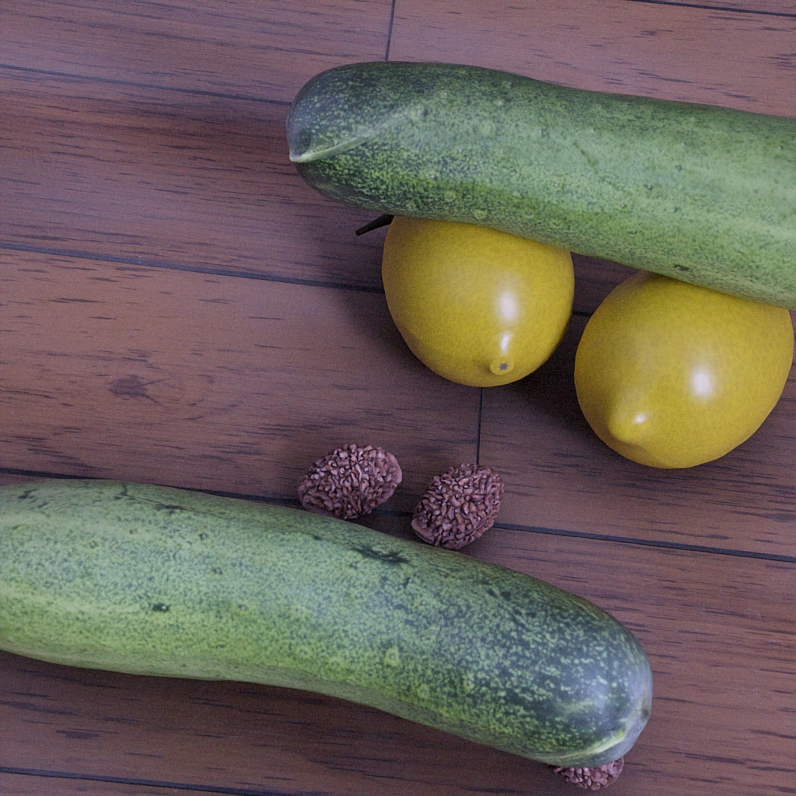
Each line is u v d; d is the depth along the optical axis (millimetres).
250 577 327
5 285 440
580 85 527
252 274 453
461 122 371
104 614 330
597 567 393
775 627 386
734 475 418
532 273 395
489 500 385
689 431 382
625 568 394
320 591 325
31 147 480
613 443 396
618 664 313
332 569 327
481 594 322
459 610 320
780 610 390
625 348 382
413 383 430
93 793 341
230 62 518
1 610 334
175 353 429
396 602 323
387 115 372
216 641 329
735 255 363
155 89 505
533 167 371
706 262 369
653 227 368
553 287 399
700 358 377
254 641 327
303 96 379
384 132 372
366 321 444
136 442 407
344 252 462
